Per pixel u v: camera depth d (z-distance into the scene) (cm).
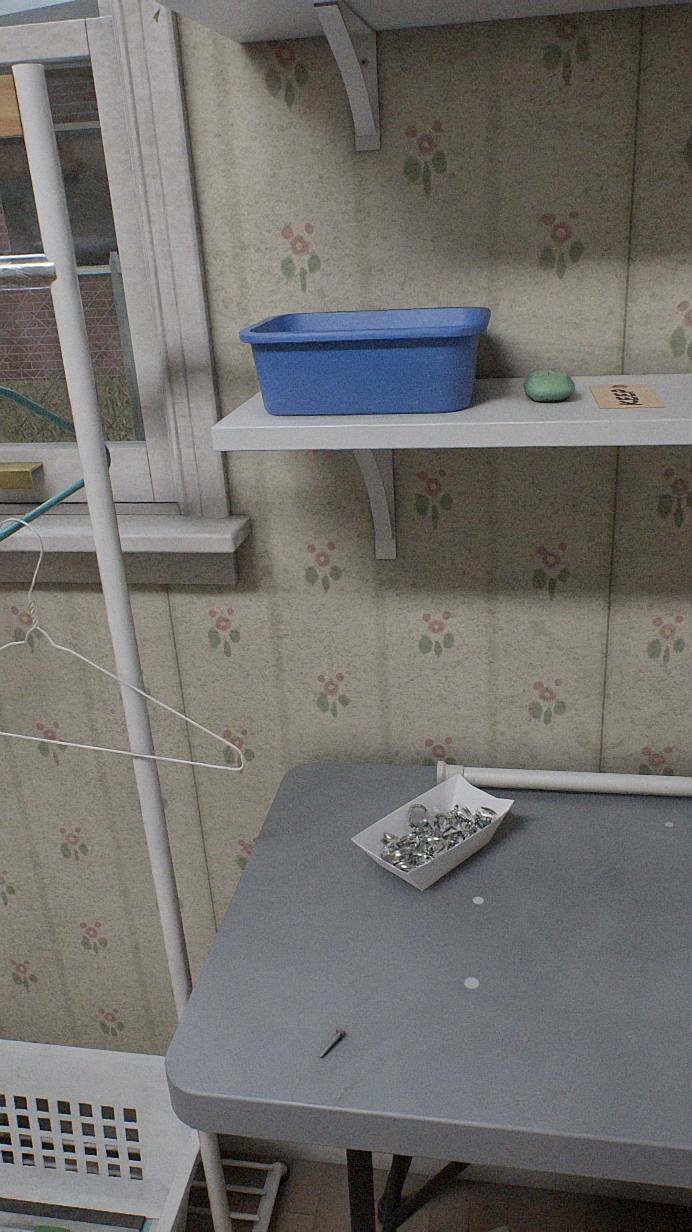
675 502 101.0
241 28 82.5
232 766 124.5
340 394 84.7
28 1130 140.8
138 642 119.2
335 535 109.0
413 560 108.6
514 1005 81.5
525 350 97.3
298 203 95.2
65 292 74.4
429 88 89.2
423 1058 77.0
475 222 93.2
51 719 126.4
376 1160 149.1
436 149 91.2
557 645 109.9
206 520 108.0
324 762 118.4
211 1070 77.0
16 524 84.4
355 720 118.5
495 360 98.2
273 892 96.6
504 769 110.0
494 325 96.8
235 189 95.7
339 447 83.0
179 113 92.2
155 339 105.3
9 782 132.0
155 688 121.6
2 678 125.0
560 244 92.7
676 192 89.2
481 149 90.5
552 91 87.6
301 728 120.4
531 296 95.1
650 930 88.7
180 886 134.5
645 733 112.6
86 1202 140.7
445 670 113.6
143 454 113.4
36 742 128.4
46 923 141.9
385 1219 115.4
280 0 72.1
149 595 116.2
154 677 121.0
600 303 94.3
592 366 96.8
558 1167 71.6
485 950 87.6
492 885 95.7
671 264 91.8
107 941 141.3
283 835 105.2
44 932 142.7
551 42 86.1
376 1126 73.2
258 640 116.2
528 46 86.5
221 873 132.2
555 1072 75.1
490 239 93.6
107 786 129.4
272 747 122.3
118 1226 136.0
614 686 110.8
